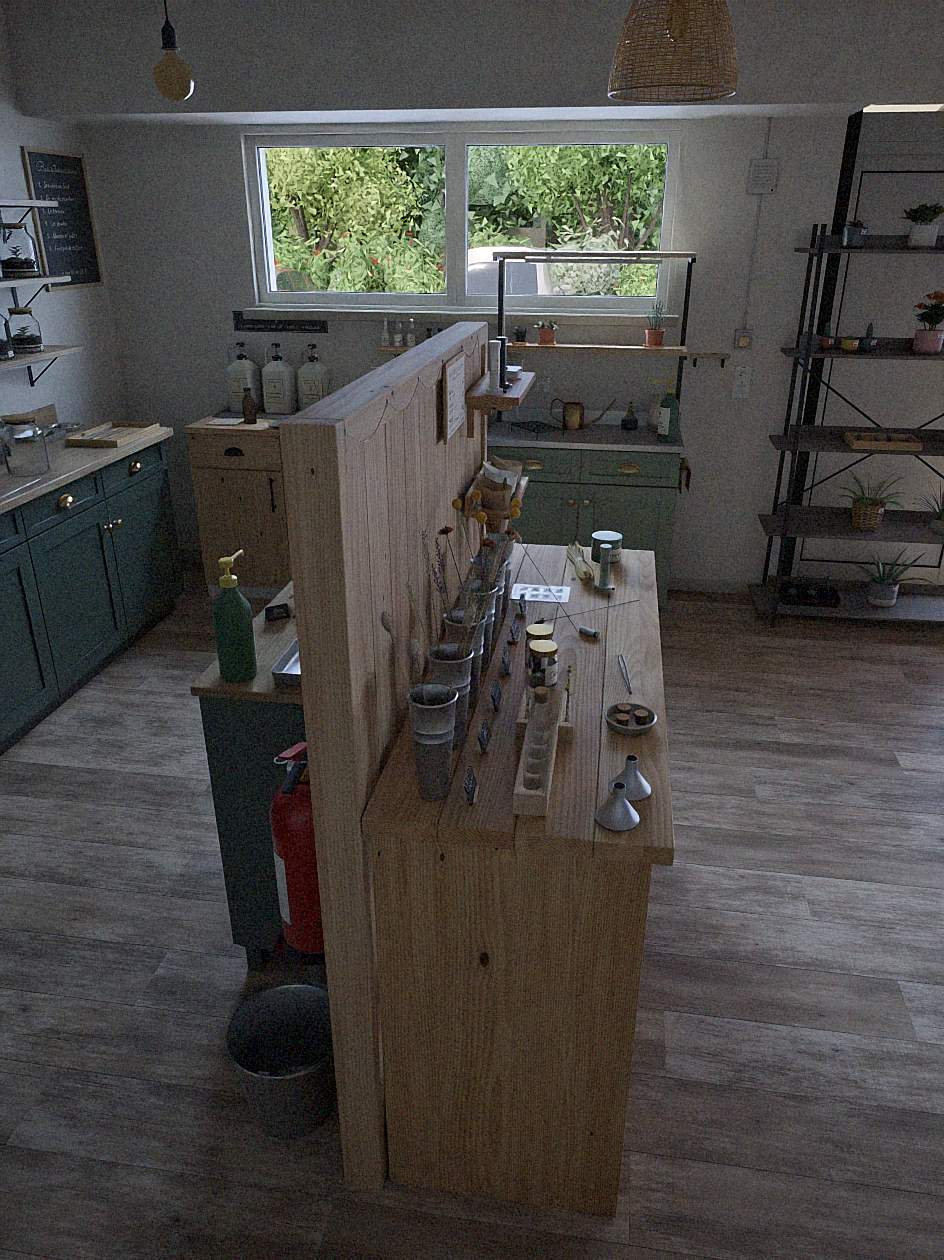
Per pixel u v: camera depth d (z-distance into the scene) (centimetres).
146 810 300.7
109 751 334.2
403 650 174.1
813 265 411.0
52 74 383.3
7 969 236.5
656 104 353.5
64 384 434.7
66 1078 206.4
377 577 150.8
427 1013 163.2
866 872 273.0
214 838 287.1
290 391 459.9
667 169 408.4
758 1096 202.7
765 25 337.7
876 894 264.0
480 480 232.0
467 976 158.0
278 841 171.5
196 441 434.8
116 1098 201.7
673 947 244.4
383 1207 179.6
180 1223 176.6
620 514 424.5
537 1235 174.7
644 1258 170.9
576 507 425.6
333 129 419.0
